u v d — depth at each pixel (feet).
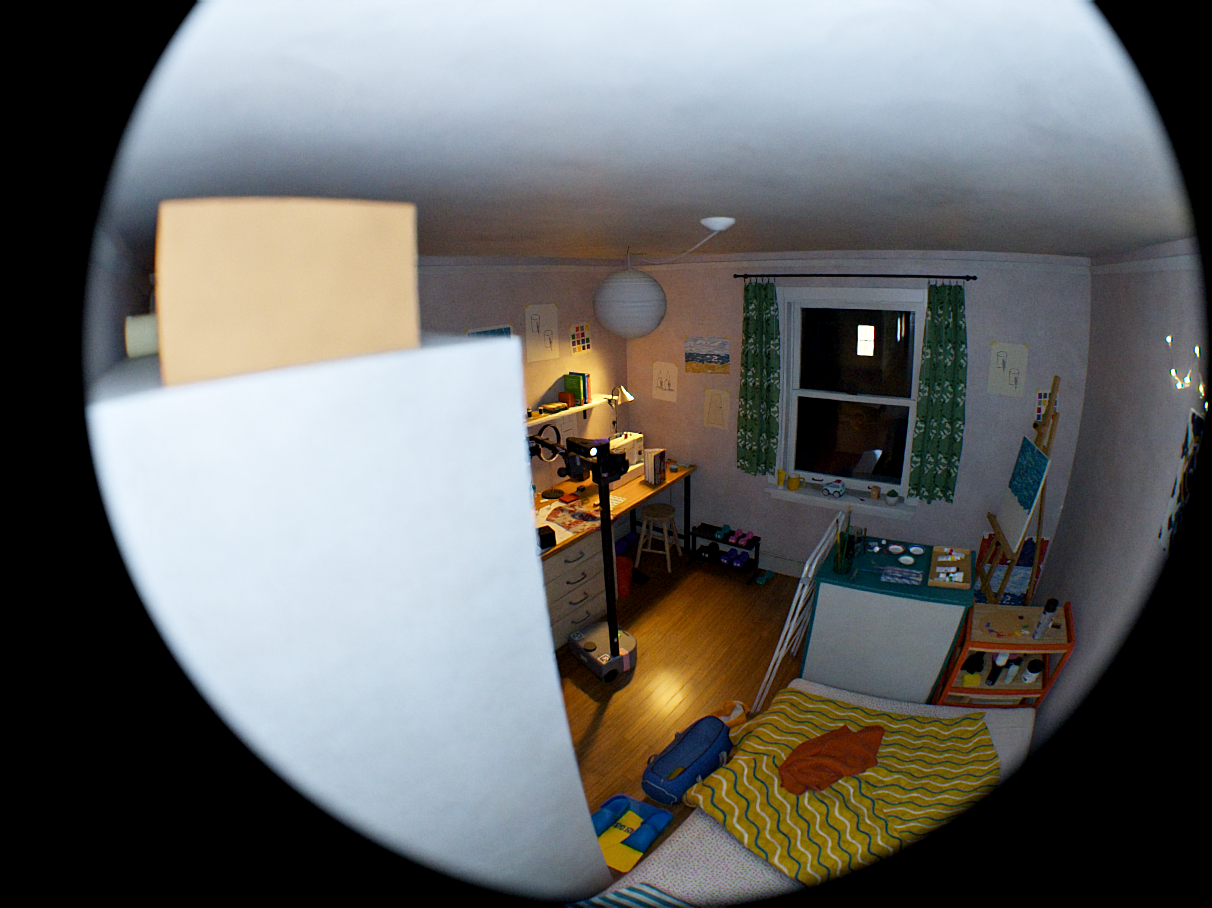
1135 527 3.033
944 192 2.894
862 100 1.477
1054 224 3.483
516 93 1.449
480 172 2.497
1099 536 4.263
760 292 9.970
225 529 0.991
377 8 0.779
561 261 10.567
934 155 2.042
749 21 1.010
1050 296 6.727
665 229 5.774
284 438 1.199
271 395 1.165
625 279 7.843
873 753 3.828
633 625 9.006
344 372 1.378
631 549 12.206
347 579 1.349
